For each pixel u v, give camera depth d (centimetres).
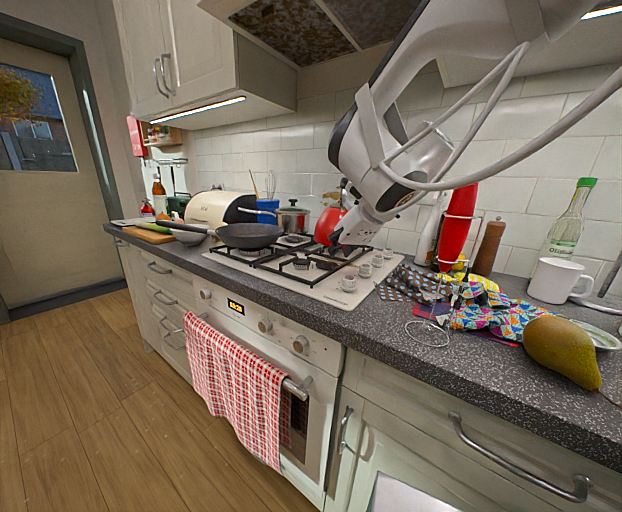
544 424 28.6
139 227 109.7
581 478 30.5
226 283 65.1
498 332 41.4
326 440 59.5
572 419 27.3
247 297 60.7
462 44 24.1
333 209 78.7
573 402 29.5
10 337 172.0
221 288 70.5
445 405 40.4
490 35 21.7
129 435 110.5
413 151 35.2
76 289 241.1
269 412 60.4
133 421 117.0
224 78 79.3
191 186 171.7
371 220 51.5
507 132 65.2
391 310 50.2
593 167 57.5
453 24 23.2
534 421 29.2
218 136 139.2
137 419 118.0
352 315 47.9
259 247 74.6
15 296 207.0
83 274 243.2
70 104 206.6
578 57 50.1
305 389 53.3
